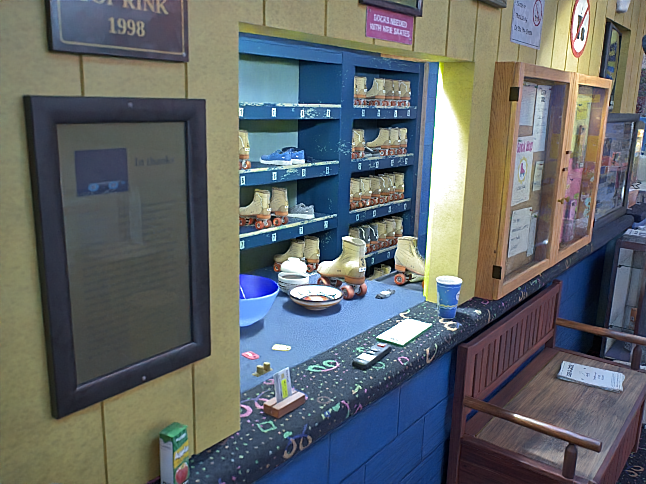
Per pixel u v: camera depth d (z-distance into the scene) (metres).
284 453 1.318
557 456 2.296
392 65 4.602
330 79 4.179
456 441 2.416
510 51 2.217
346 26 1.410
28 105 0.840
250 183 3.573
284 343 1.821
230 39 1.133
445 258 2.179
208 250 1.146
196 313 1.154
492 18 2.046
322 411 1.437
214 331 1.224
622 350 4.069
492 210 2.216
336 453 1.802
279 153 3.971
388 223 5.056
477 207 2.205
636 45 3.841
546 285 3.300
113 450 1.070
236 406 1.315
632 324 4.319
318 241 4.241
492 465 2.346
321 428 1.423
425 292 2.283
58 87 0.884
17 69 0.834
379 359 1.725
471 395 2.459
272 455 1.285
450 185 2.119
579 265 3.822
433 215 2.180
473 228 2.207
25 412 0.925
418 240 5.410
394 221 5.057
